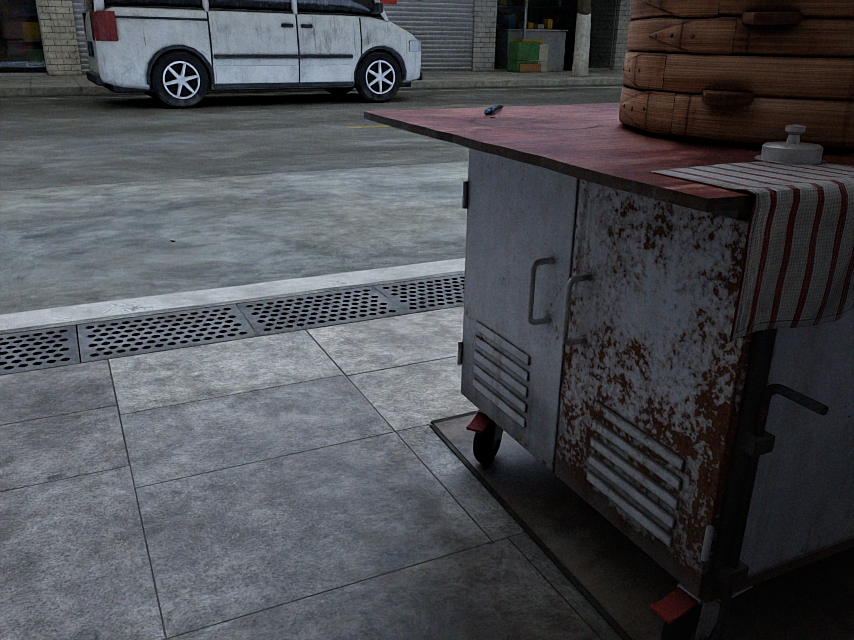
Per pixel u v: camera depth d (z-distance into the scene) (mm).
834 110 948
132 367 1988
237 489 1464
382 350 2114
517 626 1133
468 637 1112
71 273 2746
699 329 918
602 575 1237
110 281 2664
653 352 999
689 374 944
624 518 1107
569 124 1266
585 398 1153
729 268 862
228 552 1287
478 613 1158
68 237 3221
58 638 1101
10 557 1268
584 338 1132
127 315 2349
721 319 884
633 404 1051
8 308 2395
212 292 2564
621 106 1196
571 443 1205
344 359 2053
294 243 3173
